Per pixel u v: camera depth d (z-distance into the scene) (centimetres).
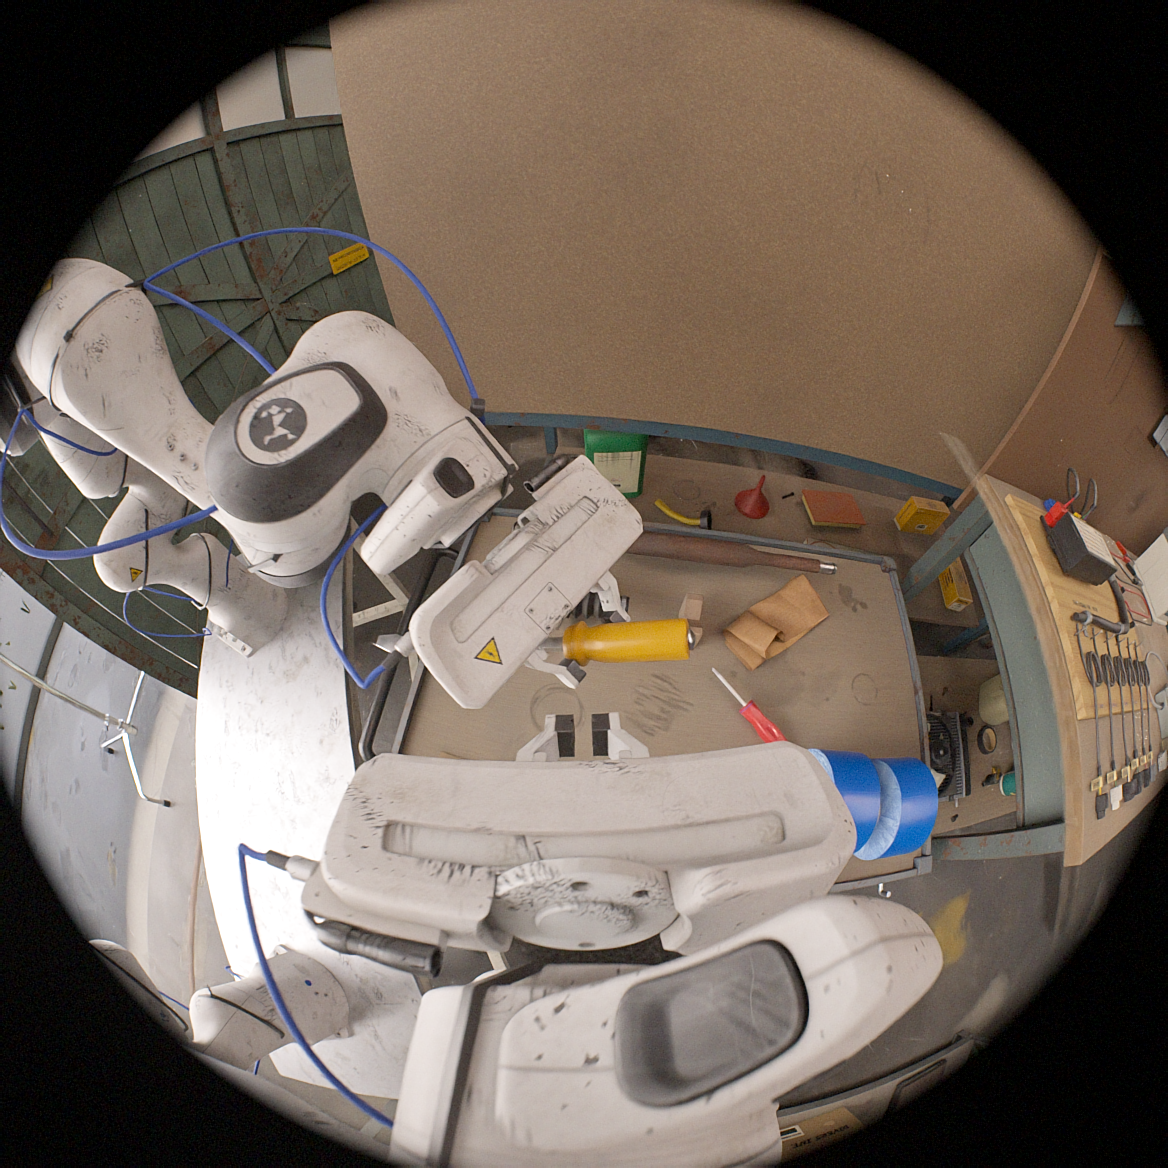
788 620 57.6
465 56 13.2
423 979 33.0
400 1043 23.9
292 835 41.2
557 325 45.0
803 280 32.9
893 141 13.4
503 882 9.0
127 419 13.0
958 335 29.6
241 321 82.3
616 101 19.0
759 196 25.8
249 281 78.7
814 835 9.5
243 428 13.5
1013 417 34.1
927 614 98.3
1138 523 25.4
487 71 15.5
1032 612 30.5
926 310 29.2
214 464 13.2
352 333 18.9
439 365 52.1
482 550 69.1
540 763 14.9
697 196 27.7
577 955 72.5
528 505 155.6
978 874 63.4
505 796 13.0
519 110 20.4
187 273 52.4
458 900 8.6
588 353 48.2
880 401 43.0
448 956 70.7
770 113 16.6
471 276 39.5
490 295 41.9
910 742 46.3
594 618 61.2
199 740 47.5
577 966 5.9
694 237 32.1
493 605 24.9
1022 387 29.4
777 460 169.0
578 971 5.8
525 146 24.5
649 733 51.3
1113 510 29.2
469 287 40.9
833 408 46.7
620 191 28.7
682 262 35.1
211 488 13.6
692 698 53.7
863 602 60.7
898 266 26.4
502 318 44.8
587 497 28.9
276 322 98.0
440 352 50.1
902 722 48.3
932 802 29.9
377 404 18.6
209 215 46.8
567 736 18.3
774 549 67.5
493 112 20.4
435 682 55.9
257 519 15.0
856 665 54.5
